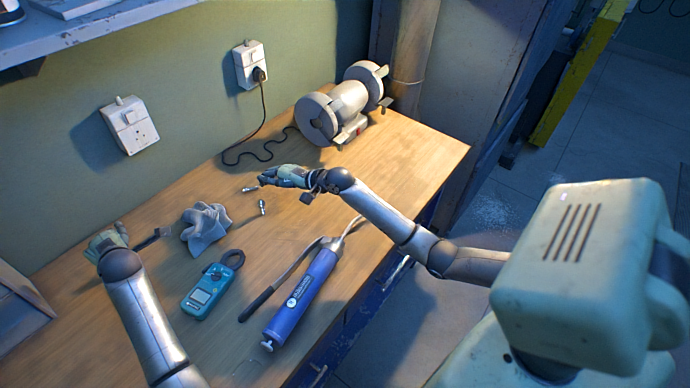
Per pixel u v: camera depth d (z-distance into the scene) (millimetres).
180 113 1052
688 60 3623
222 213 1042
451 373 397
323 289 917
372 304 1626
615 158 2719
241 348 809
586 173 2587
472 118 1537
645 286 248
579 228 298
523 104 2071
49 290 879
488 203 2345
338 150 1219
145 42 871
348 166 1230
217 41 1036
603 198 316
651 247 268
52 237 914
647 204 289
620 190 314
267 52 1218
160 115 1001
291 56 1326
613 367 238
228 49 1081
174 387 573
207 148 1206
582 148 2783
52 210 881
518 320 275
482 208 2312
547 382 390
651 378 399
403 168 1236
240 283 917
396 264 1774
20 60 520
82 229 973
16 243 847
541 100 2476
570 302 244
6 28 546
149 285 658
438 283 1933
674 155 2779
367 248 1007
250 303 882
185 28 937
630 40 3822
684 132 2998
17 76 698
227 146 1280
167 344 610
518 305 270
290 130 1349
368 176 1202
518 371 398
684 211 2368
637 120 3085
